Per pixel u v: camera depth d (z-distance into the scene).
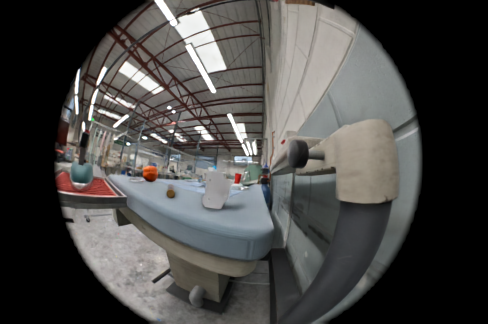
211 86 1.837
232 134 10.134
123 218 0.223
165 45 1.560
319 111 0.268
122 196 0.132
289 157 0.114
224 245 0.107
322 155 0.100
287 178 0.697
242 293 0.371
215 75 3.747
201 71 1.419
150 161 12.208
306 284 0.132
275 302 0.073
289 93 0.576
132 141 8.907
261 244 0.105
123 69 1.518
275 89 1.092
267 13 0.505
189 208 0.165
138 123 7.614
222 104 6.112
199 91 4.844
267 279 0.520
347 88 0.113
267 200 1.298
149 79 3.023
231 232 0.112
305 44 0.190
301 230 0.341
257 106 6.002
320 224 0.227
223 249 0.106
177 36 1.371
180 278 0.320
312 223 0.273
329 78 0.164
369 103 0.067
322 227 0.212
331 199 0.203
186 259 0.126
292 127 0.595
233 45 2.167
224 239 0.109
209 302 0.230
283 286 0.119
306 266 0.195
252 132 9.337
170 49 1.831
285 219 0.607
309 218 0.308
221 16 0.910
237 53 2.541
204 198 0.193
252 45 2.141
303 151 0.095
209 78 1.620
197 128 9.477
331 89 0.174
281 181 0.885
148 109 5.800
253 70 3.403
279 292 0.102
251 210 0.196
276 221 0.870
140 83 3.005
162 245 0.139
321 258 0.150
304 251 0.255
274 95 1.220
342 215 0.053
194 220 0.126
